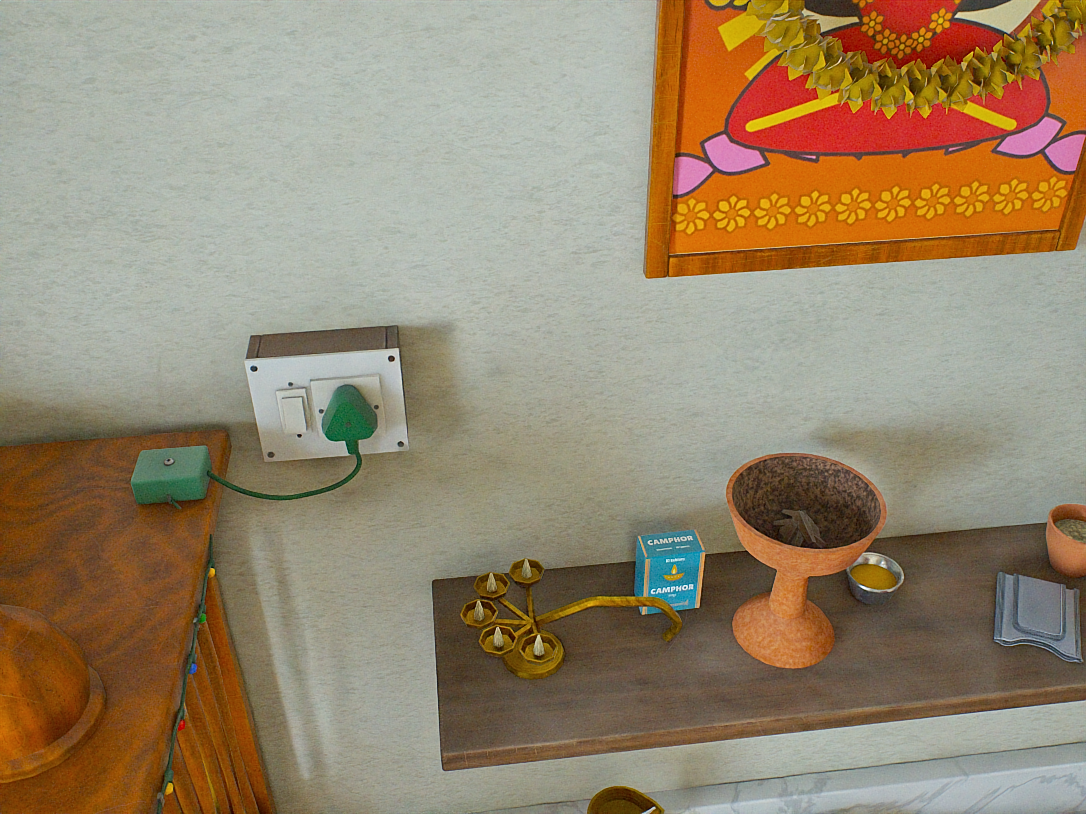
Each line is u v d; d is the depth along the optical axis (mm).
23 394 826
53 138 718
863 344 899
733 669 895
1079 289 895
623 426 917
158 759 585
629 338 867
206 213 761
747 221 810
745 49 734
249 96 718
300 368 798
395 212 779
